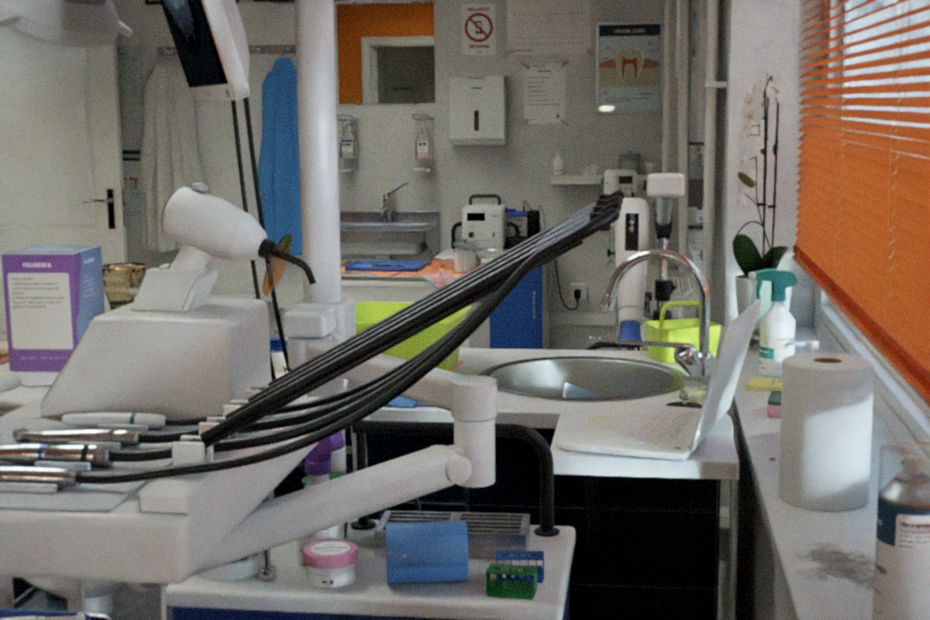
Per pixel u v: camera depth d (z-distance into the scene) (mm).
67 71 6525
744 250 3117
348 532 1774
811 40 3222
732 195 3311
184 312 1414
